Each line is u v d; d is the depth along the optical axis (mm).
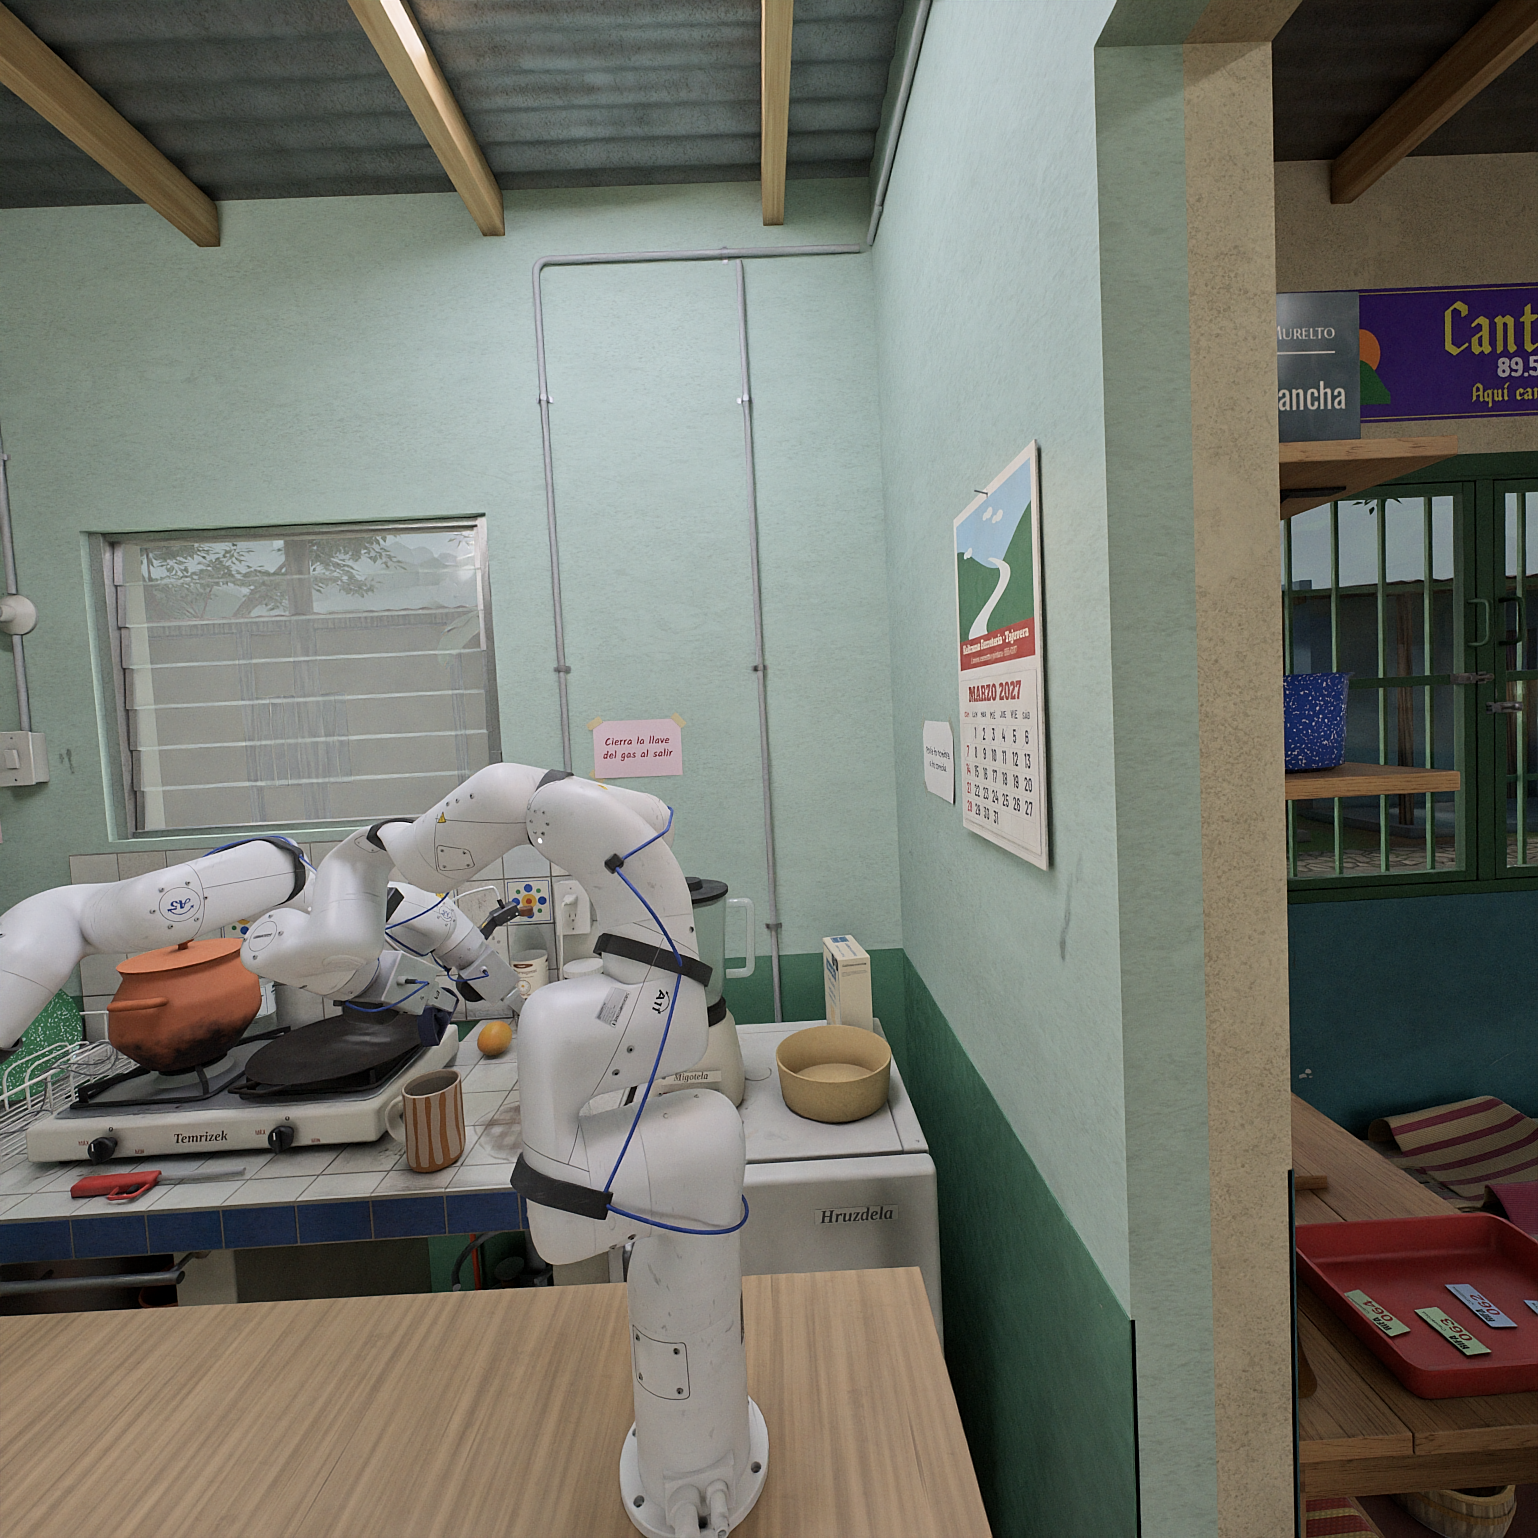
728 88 1308
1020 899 843
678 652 1581
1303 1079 1655
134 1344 732
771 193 1447
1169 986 610
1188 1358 626
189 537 1576
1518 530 1621
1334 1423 724
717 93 1314
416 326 1536
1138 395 587
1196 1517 633
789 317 1553
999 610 840
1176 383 587
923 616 1255
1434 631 7905
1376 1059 1657
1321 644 7884
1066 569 673
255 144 1374
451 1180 1038
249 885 824
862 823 1607
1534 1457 783
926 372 1147
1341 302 693
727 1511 523
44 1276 1140
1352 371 696
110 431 1532
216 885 794
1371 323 1580
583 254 1522
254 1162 1105
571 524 1563
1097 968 652
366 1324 742
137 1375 695
